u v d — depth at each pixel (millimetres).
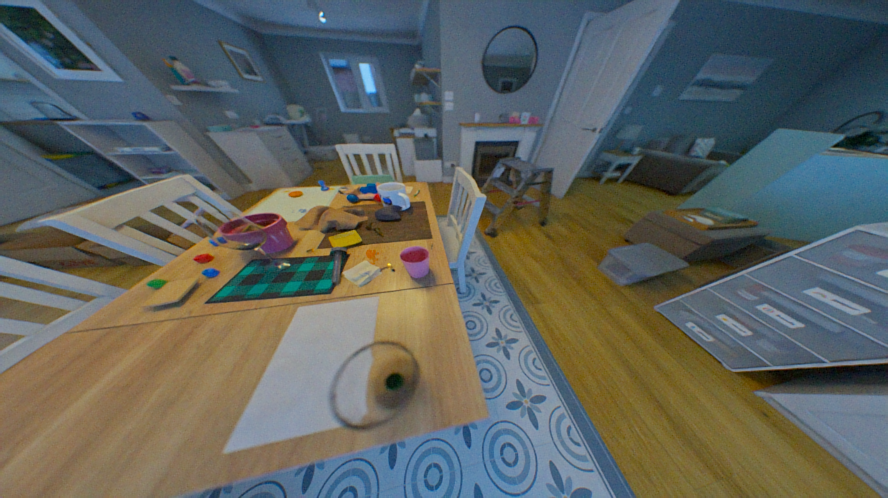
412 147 2897
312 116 4105
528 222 2008
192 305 434
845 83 2604
